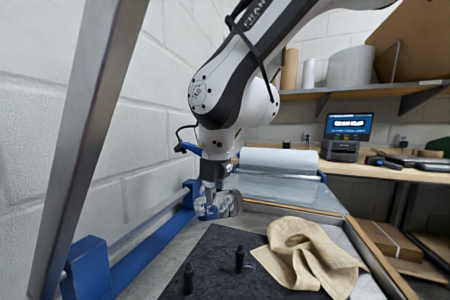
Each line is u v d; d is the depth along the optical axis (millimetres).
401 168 972
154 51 510
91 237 318
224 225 526
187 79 699
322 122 1666
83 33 112
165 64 562
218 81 204
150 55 496
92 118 127
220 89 205
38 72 272
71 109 130
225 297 298
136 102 461
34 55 266
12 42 244
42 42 274
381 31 1223
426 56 973
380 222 1479
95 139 141
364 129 1422
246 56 184
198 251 409
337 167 1051
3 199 247
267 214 597
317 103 1631
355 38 1468
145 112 494
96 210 378
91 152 145
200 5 755
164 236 492
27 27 256
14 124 251
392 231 1349
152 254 422
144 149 501
